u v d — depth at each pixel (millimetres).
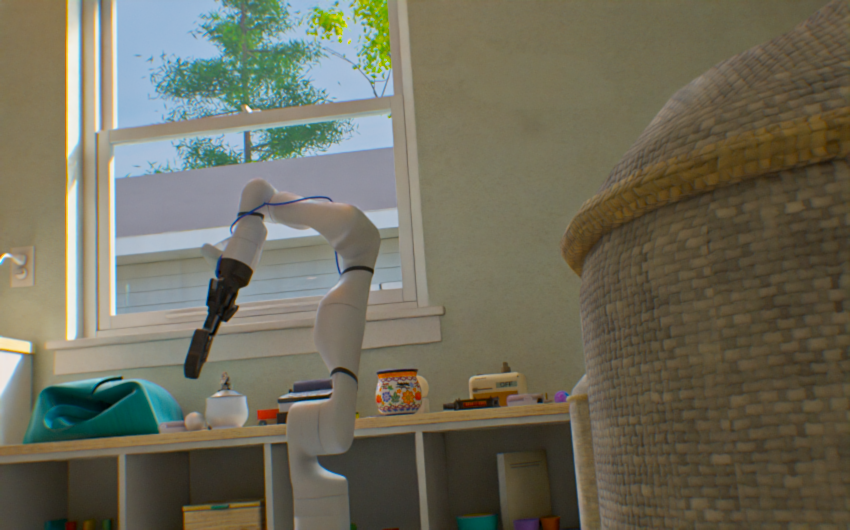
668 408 117
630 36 2430
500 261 2376
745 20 2395
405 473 2291
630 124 2390
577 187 2381
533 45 2463
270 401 2396
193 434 2011
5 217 2593
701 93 129
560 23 2464
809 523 101
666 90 2392
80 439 2147
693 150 121
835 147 102
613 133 2392
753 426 107
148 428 2126
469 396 2327
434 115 2468
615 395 130
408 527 2267
